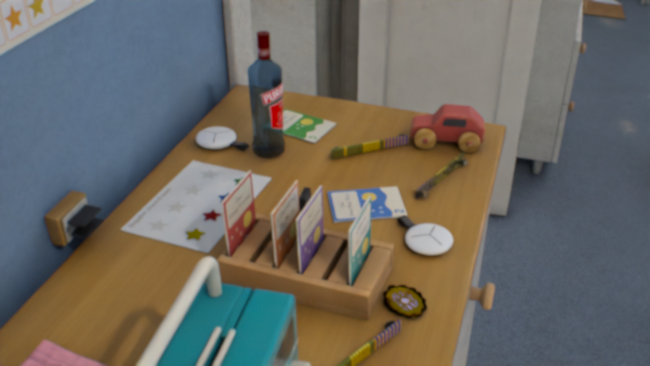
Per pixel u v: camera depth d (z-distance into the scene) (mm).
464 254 738
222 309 502
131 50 771
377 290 665
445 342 633
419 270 712
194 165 841
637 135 2611
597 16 3654
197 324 489
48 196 672
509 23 1792
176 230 737
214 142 870
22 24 593
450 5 1791
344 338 629
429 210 798
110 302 645
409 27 1836
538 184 2292
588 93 2878
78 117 698
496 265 1943
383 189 823
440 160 888
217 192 799
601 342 1723
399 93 1946
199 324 489
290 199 660
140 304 646
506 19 1795
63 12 644
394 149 903
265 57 803
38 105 635
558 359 1669
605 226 2124
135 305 645
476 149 902
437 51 1865
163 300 653
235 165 849
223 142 873
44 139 652
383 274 677
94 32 699
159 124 861
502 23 1802
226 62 1019
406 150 902
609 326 1771
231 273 664
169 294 660
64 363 576
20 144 620
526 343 1707
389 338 630
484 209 807
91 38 696
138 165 829
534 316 1786
